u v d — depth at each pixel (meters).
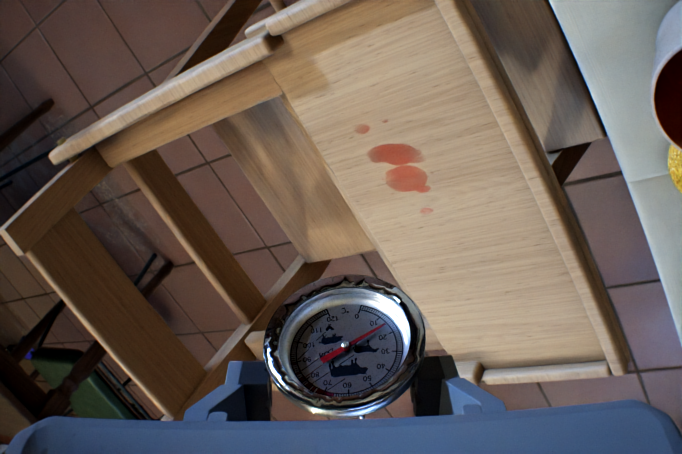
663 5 0.384
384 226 0.641
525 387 1.884
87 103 1.913
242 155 0.923
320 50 0.544
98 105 1.896
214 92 0.643
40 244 0.733
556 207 0.528
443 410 0.231
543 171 0.516
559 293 0.600
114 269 0.807
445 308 0.678
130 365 0.801
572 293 0.593
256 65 0.600
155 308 2.510
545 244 0.572
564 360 0.653
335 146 0.604
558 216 0.531
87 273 0.776
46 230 0.738
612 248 1.452
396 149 0.576
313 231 0.960
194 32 1.568
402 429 0.189
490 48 0.482
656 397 1.684
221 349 0.926
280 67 0.572
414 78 0.524
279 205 0.956
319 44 0.540
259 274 2.075
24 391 1.754
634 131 0.451
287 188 0.927
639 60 0.416
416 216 0.616
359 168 0.608
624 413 0.192
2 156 2.336
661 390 1.660
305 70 0.563
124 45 1.692
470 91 0.509
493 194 0.563
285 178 0.916
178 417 0.840
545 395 1.874
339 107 0.574
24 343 2.413
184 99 0.667
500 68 0.489
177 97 0.617
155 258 2.256
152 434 0.184
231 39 1.022
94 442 0.179
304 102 0.586
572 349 0.638
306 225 0.959
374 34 0.513
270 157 0.903
